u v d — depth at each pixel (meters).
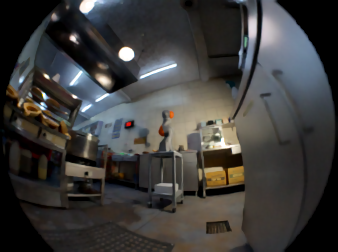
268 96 0.174
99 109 4.385
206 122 2.386
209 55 2.113
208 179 1.514
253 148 0.308
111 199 1.070
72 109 1.367
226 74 2.642
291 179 0.083
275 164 0.161
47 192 0.256
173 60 2.365
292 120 0.097
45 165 0.392
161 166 1.504
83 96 3.287
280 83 0.090
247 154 0.368
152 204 1.127
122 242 0.292
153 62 2.410
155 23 1.344
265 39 0.087
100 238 0.254
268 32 0.062
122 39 1.611
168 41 1.818
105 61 1.379
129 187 2.133
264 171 0.216
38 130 0.317
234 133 2.024
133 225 0.542
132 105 3.698
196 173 1.594
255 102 0.254
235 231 0.334
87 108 4.161
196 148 2.240
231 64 2.243
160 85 3.288
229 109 2.275
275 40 0.059
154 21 1.292
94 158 0.937
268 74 0.146
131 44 1.800
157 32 1.574
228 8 0.710
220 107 2.390
